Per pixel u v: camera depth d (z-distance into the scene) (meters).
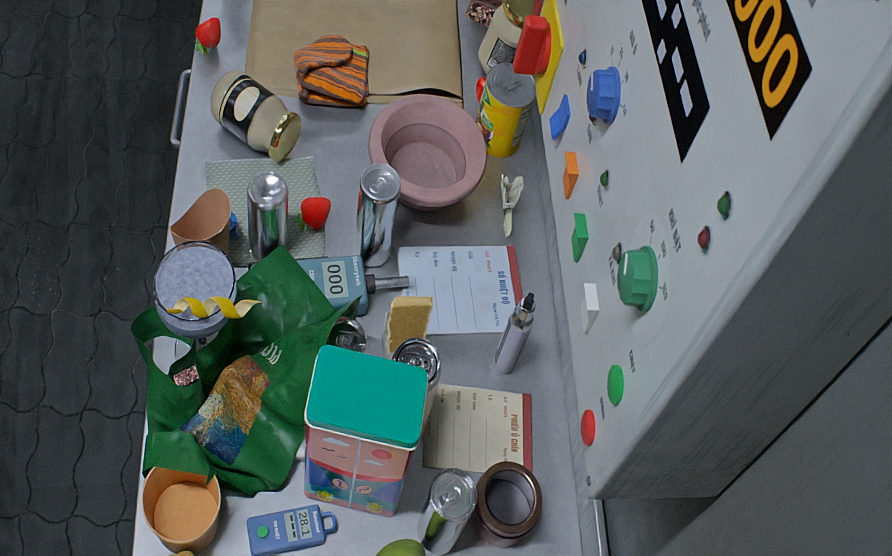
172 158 2.220
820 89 0.384
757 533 0.647
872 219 0.413
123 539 1.731
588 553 0.987
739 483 0.681
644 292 0.575
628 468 0.644
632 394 0.609
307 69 1.221
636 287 0.574
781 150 0.420
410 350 0.939
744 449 0.635
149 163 2.200
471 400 1.079
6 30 2.335
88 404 1.858
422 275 1.154
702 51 0.513
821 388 0.563
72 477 1.771
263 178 1.056
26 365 1.870
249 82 1.174
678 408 0.568
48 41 2.341
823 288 0.461
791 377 0.545
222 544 0.938
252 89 1.167
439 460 1.033
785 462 0.614
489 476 0.984
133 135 2.234
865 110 0.352
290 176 1.197
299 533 0.944
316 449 0.873
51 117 2.214
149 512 0.911
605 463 0.657
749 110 0.454
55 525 1.713
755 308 0.473
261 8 1.344
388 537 0.979
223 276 0.956
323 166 1.217
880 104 0.347
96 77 2.307
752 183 0.449
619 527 0.942
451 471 0.918
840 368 0.542
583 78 0.746
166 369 1.027
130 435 1.844
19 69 2.274
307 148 1.227
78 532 1.717
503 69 1.232
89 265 2.025
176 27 2.447
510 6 1.255
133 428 1.853
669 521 0.812
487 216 1.226
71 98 2.257
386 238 1.106
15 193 2.081
